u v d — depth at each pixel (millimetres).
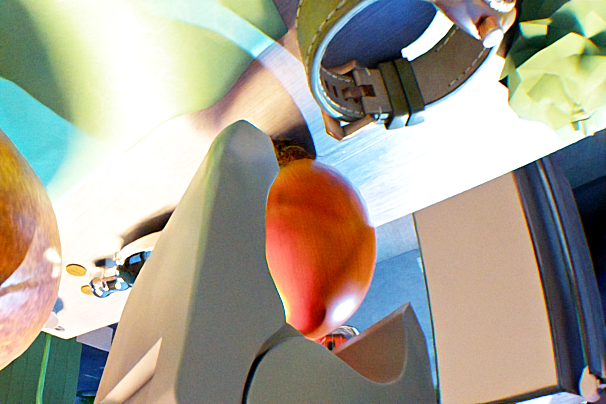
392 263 1626
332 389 61
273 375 60
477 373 650
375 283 1857
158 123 161
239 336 62
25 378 2748
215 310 63
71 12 117
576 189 621
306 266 125
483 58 60
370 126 99
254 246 72
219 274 66
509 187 561
